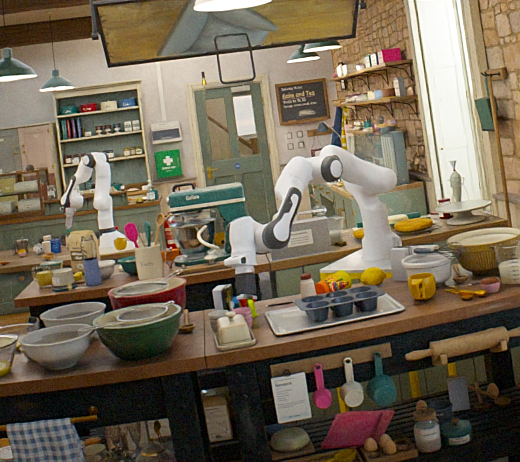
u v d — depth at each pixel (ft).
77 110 30.463
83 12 26.228
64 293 10.845
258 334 7.796
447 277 8.783
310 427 8.824
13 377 6.967
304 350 7.441
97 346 7.899
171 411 7.189
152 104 31.420
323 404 7.430
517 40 14.163
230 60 32.306
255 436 7.328
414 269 8.748
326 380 7.611
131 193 29.126
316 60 33.078
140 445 11.096
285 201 9.002
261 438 7.337
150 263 11.238
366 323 7.724
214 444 11.194
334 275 9.097
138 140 30.849
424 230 12.179
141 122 30.217
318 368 7.429
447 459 7.720
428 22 20.095
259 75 32.427
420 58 19.915
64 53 30.885
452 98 19.999
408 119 22.330
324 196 25.210
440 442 7.958
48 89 24.978
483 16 15.685
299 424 8.952
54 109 29.550
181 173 30.928
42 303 10.757
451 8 20.255
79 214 23.450
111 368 7.086
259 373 7.480
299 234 11.747
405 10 21.261
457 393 8.766
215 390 12.669
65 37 26.932
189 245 11.990
